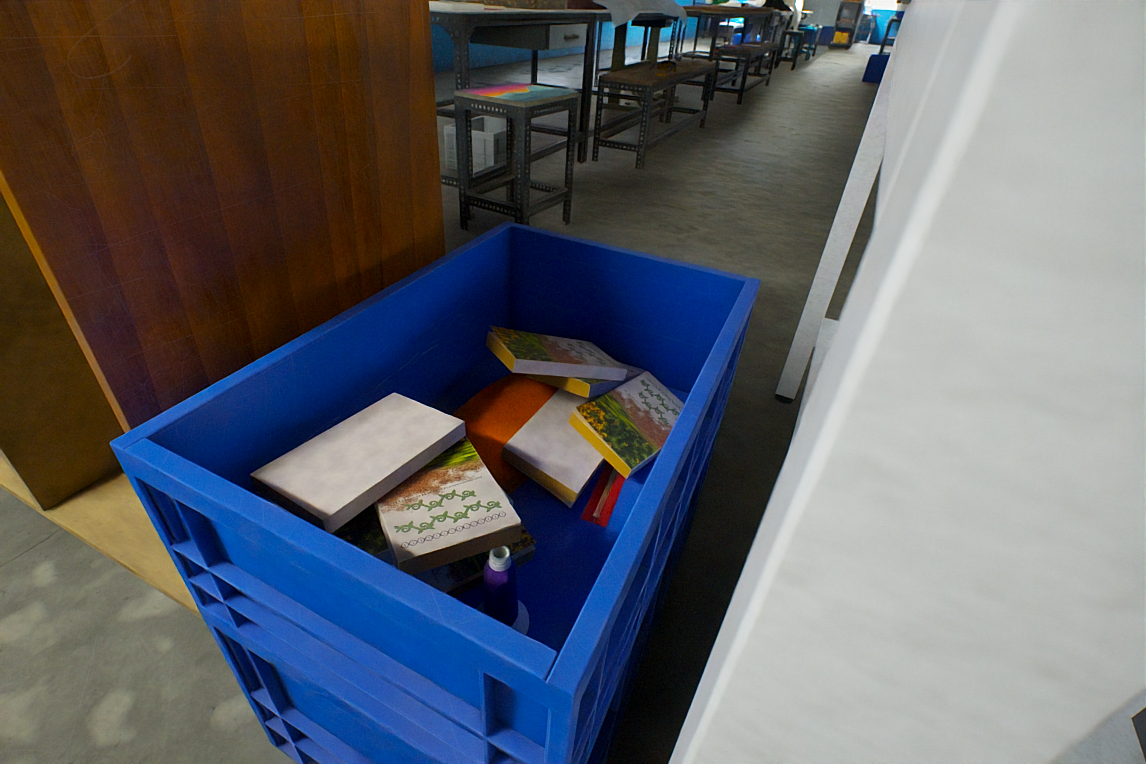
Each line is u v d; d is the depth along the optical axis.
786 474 0.111
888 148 0.136
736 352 0.745
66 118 0.418
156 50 0.459
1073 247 0.051
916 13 0.275
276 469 0.507
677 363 0.847
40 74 0.398
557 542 0.618
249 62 0.531
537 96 1.985
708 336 0.802
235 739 0.728
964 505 0.068
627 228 2.403
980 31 0.053
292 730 0.650
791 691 0.100
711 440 0.783
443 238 0.896
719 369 0.557
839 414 0.071
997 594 0.072
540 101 1.945
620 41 4.541
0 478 0.932
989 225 0.054
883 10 16.343
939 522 0.071
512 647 0.311
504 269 0.885
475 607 0.548
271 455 0.557
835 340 0.102
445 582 0.497
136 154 0.467
